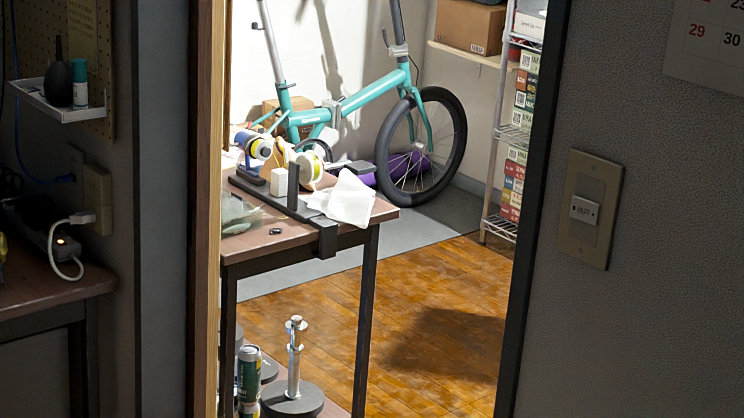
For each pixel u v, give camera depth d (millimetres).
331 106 3923
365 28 4394
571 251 1221
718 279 1094
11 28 2187
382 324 3491
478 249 4078
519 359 1322
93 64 1953
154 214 1984
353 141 4559
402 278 3808
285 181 2439
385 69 4541
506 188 4087
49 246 2013
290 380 2680
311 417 2663
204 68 1920
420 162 4330
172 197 1998
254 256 2243
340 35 4321
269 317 3481
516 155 4016
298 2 4132
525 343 1314
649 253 1151
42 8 2065
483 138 4498
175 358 2130
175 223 2022
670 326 1149
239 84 4080
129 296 2081
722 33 1033
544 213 1249
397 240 4090
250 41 4048
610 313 1206
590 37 1152
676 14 1065
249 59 4072
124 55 1908
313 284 3716
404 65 4096
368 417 3001
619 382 1217
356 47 4397
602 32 1139
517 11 4029
